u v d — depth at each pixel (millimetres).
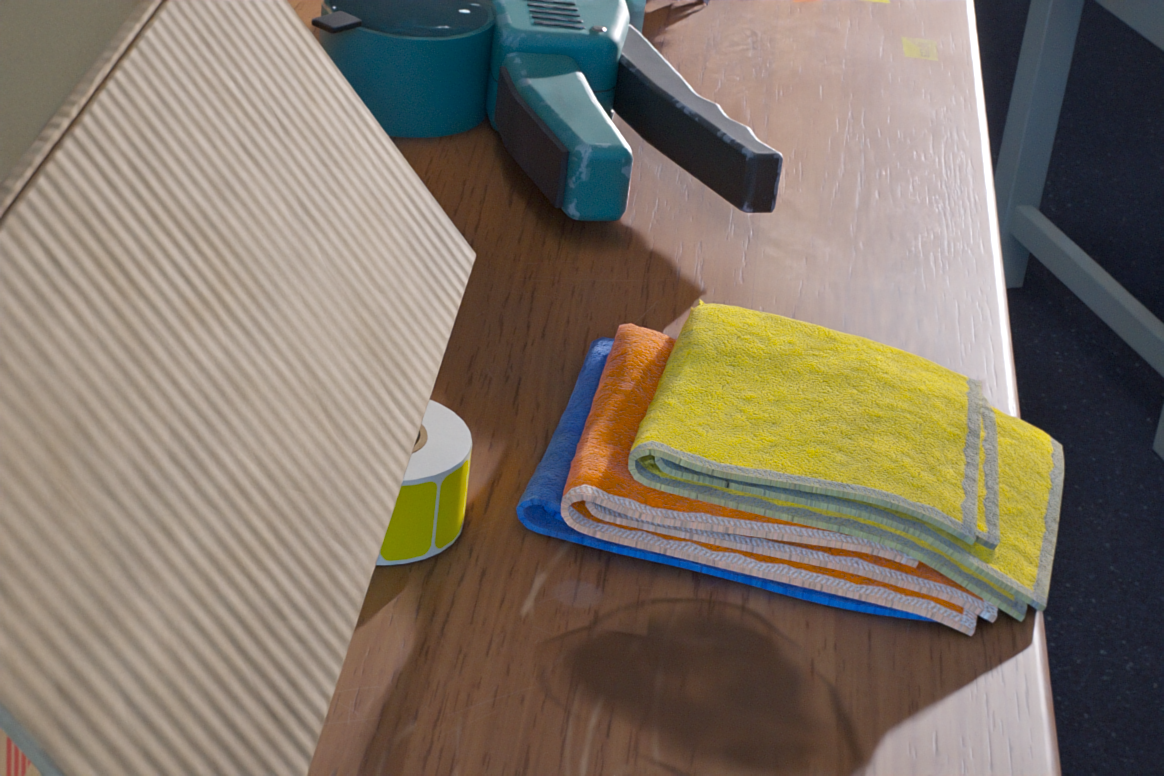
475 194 953
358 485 575
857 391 793
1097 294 2662
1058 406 2631
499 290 884
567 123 927
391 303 641
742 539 733
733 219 960
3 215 502
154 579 481
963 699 694
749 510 737
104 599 463
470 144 995
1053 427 2589
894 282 927
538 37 986
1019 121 2777
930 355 877
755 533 730
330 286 614
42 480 464
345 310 615
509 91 960
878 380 801
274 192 613
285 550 530
